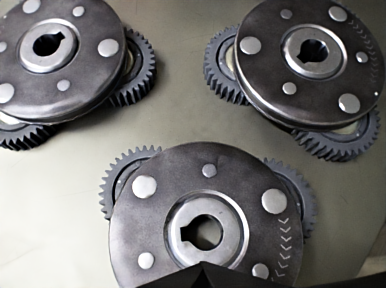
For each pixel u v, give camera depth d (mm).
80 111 162
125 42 171
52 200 164
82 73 162
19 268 152
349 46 169
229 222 137
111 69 163
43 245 156
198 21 203
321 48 172
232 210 139
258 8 177
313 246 157
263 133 177
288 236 136
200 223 160
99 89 159
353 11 208
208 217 148
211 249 143
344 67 165
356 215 162
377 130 165
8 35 171
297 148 174
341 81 162
